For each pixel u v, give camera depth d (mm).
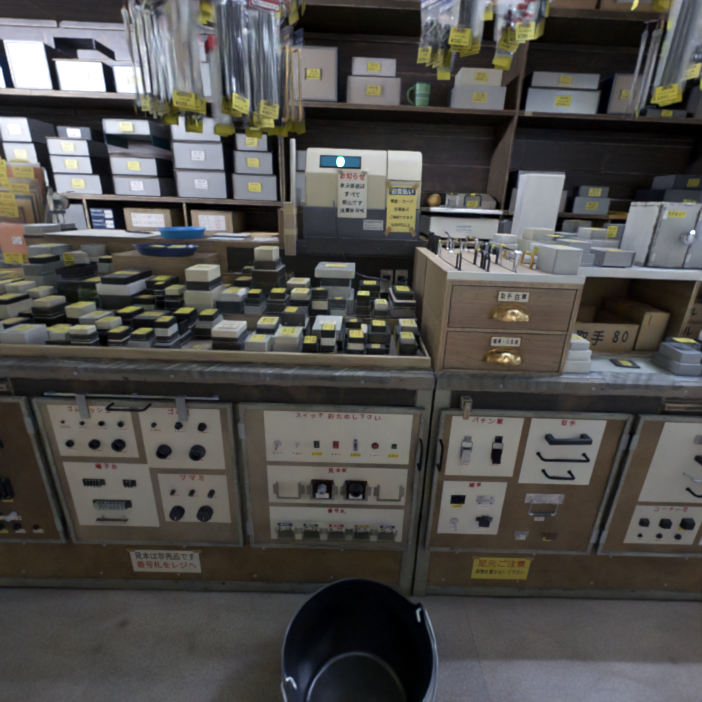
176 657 1023
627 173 2332
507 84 2059
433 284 1012
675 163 2315
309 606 953
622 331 1113
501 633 1110
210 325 1085
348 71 2143
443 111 1927
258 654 1036
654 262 1065
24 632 1067
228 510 1069
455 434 988
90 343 965
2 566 1155
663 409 985
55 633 1068
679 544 1120
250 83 1057
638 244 1099
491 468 1024
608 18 1800
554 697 969
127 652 1030
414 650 937
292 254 1366
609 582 1193
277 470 1023
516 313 895
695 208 1017
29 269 1219
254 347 965
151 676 980
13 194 1472
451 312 917
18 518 1073
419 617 908
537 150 2286
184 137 1975
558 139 2266
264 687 967
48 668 989
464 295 903
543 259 941
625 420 976
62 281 1196
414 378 942
